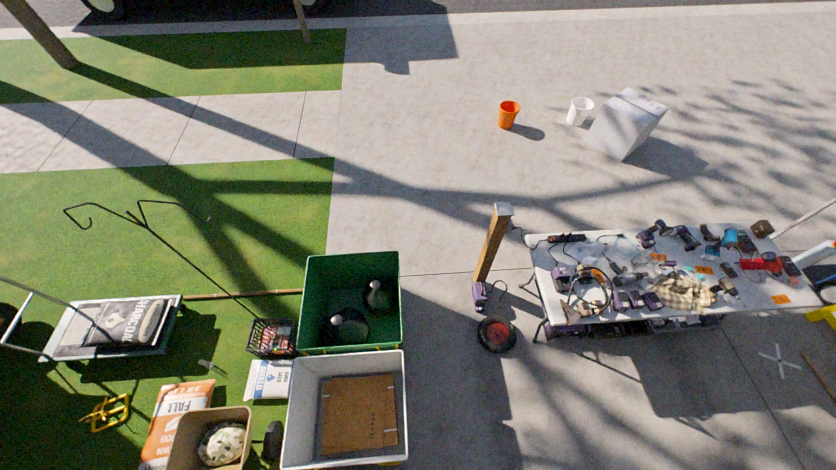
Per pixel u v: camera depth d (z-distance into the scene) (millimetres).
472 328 2786
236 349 2689
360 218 3426
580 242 2314
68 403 2470
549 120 4310
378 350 2168
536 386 2536
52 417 2419
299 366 2097
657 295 2154
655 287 2175
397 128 4220
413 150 3994
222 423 2064
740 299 2133
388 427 2246
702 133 4168
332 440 2197
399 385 2503
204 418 2035
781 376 2576
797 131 4190
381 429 2232
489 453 2298
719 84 4762
